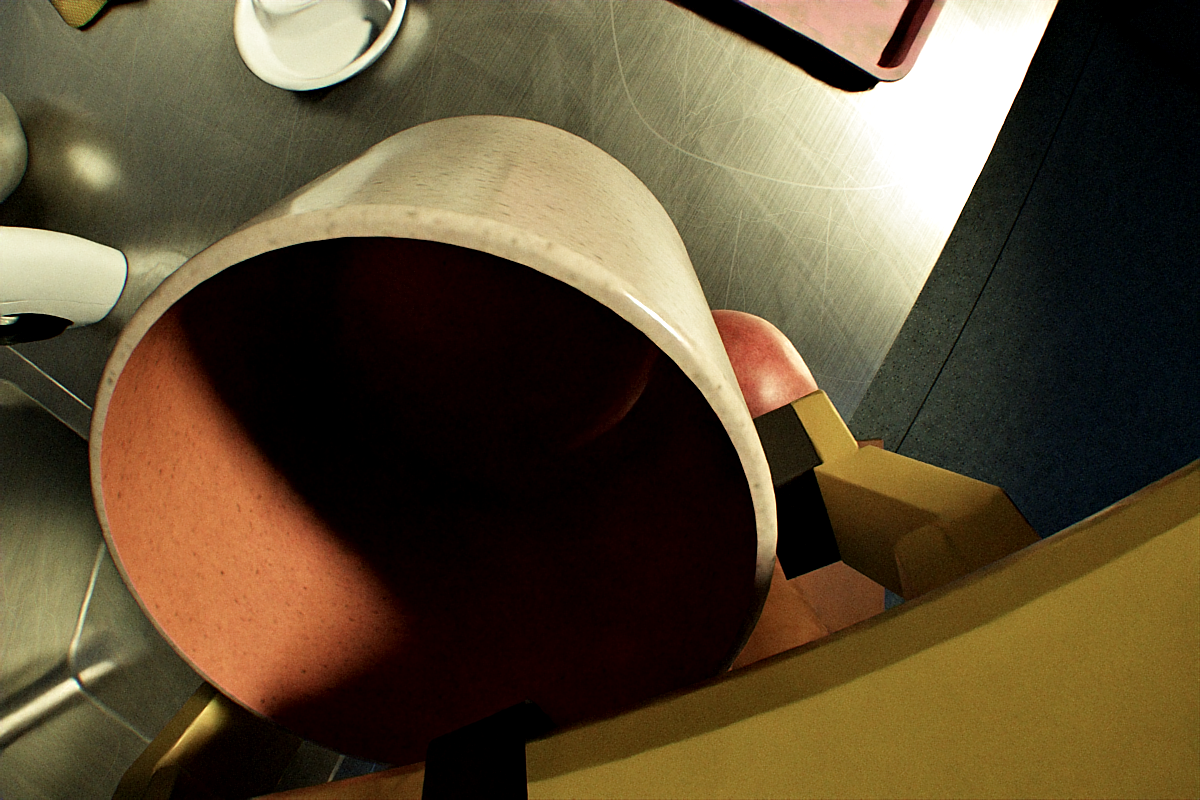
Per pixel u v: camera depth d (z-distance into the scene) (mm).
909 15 333
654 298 66
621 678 101
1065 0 1162
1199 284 1201
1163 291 1206
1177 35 1049
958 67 337
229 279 91
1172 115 1173
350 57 343
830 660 56
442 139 94
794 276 350
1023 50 334
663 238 97
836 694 53
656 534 122
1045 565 54
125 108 354
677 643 97
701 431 121
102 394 65
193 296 75
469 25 344
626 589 117
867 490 81
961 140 340
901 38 334
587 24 342
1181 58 1090
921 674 51
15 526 463
